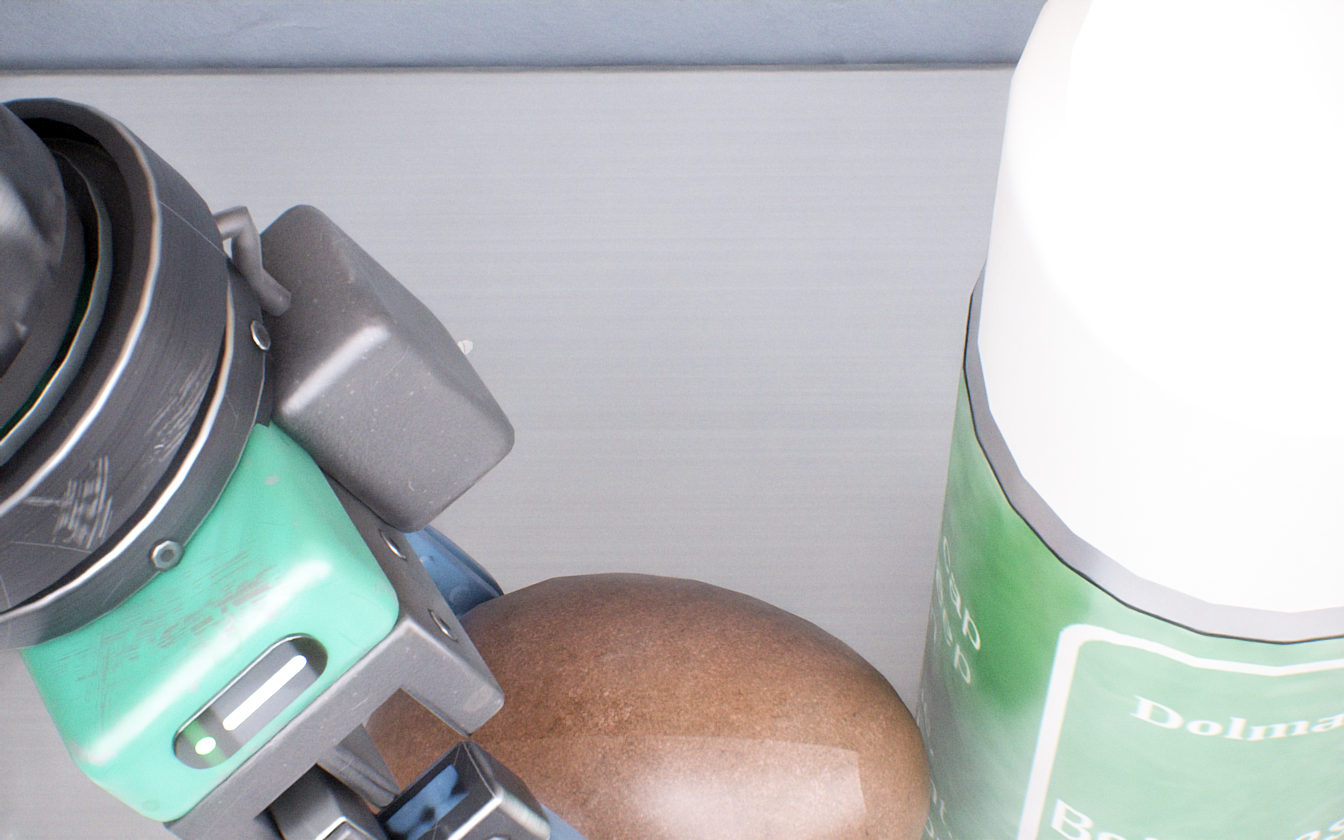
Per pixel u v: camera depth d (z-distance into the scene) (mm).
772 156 624
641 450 602
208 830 410
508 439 432
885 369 608
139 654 400
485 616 488
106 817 578
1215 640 417
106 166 408
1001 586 442
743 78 631
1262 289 371
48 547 390
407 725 481
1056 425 400
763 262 616
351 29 634
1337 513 388
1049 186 379
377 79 632
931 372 607
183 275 395
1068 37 385
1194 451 383
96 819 578
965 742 490
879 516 597
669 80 631
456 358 434
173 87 632
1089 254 376
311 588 395
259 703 400
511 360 609
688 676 469
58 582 400
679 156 625
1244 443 377
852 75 631
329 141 627
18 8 629
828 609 590
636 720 466
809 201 621
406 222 620
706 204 621
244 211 413
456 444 428
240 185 624
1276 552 398
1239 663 421
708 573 593
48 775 581
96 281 393
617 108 629
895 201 620
